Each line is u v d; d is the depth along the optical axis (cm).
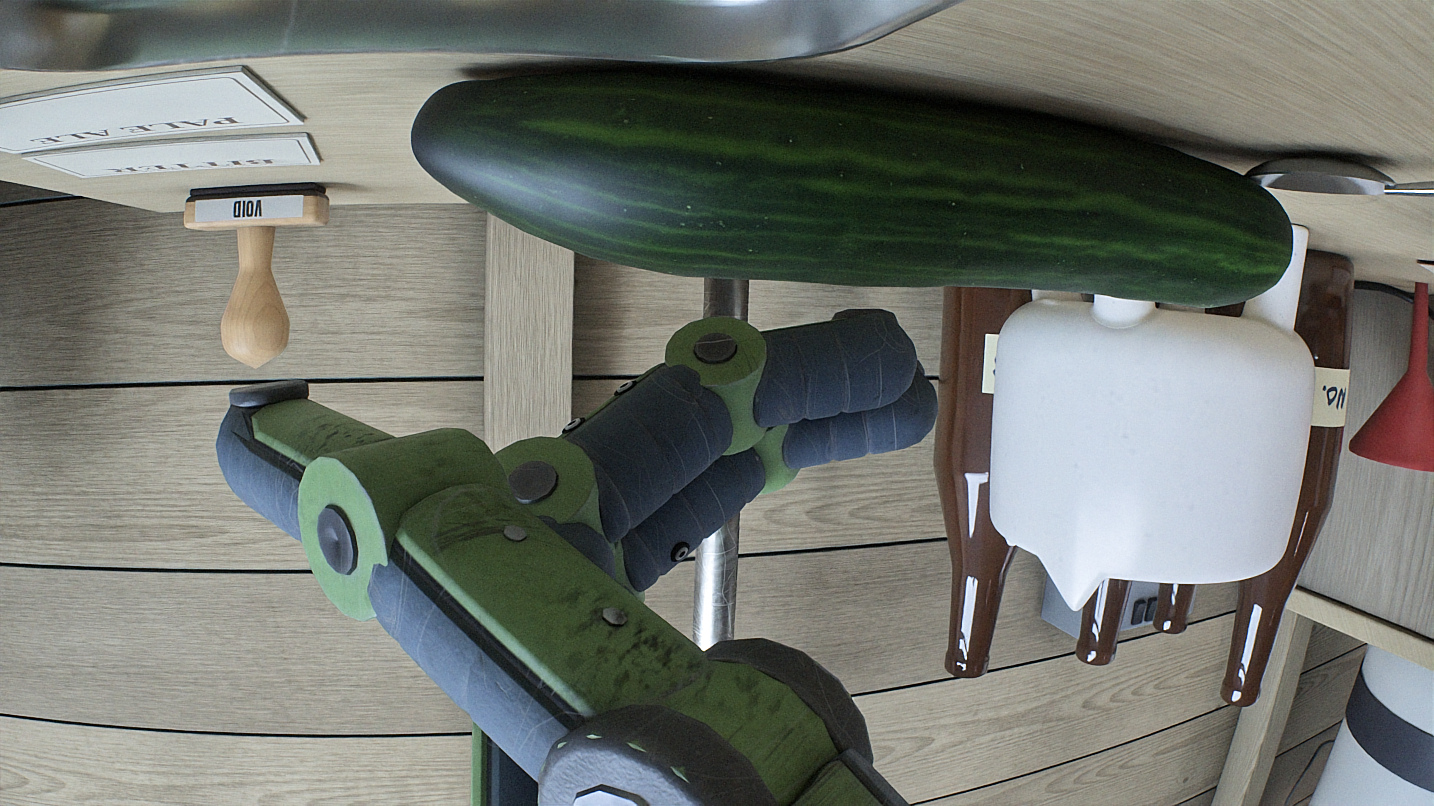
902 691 65.1
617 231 14.8
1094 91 14.0
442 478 8.3
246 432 9.4
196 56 8.1
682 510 13.0
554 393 49.3
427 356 51.6
